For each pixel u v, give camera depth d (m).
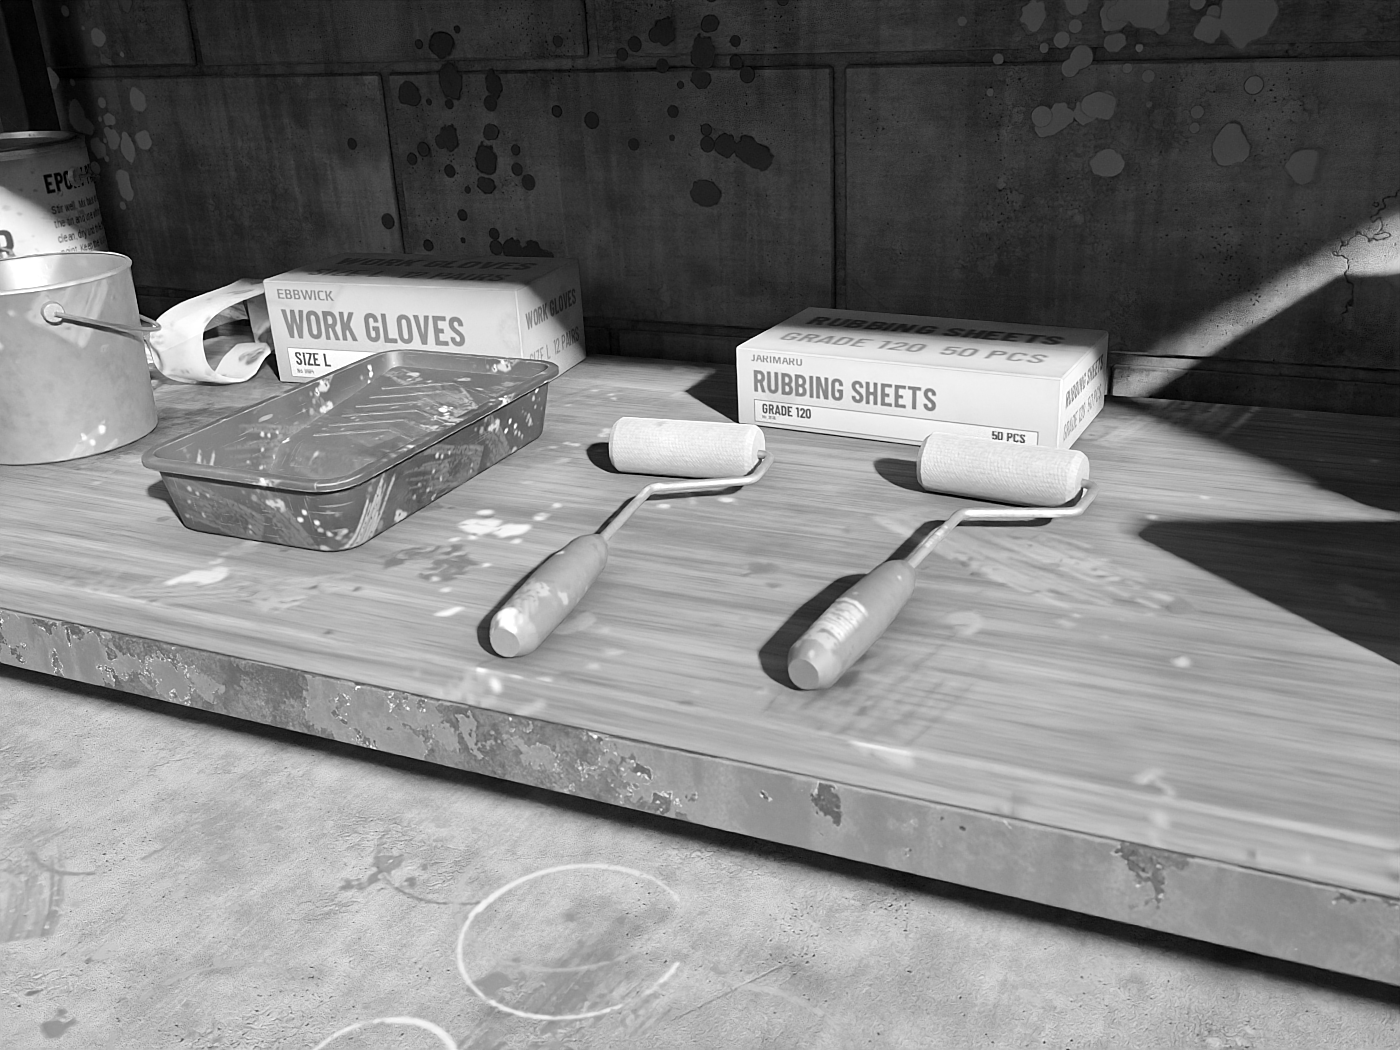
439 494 0.880
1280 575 0.721
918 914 0.822
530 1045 0.732
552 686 0.651
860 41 1.062
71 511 0.894
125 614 0.766
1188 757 0.563
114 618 0.772
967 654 0.655
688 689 0.636
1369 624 0.665
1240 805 0.531
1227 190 0.991
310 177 1.335
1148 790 0.543
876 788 0.593
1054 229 1.053
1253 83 0.957
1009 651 0.656
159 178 1.417
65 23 1.392
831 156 1.107
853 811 0.603
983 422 0.906
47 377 0.964
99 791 0.991
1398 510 0.795
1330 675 0.621
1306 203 0.973
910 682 0.632
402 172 1.286
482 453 0.918
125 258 1.038
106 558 0.817
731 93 1.121
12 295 0.935
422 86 1.242
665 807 0.649
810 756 0.602
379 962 0.804
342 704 0.718
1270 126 0.964
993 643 0.664
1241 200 0.990
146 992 0.789
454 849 0.905
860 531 0.802
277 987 0.788
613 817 0.931
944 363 0.912
